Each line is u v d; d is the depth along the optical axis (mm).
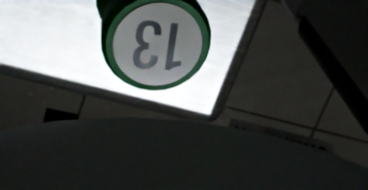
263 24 1302
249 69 1334
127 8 164
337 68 312
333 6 329
